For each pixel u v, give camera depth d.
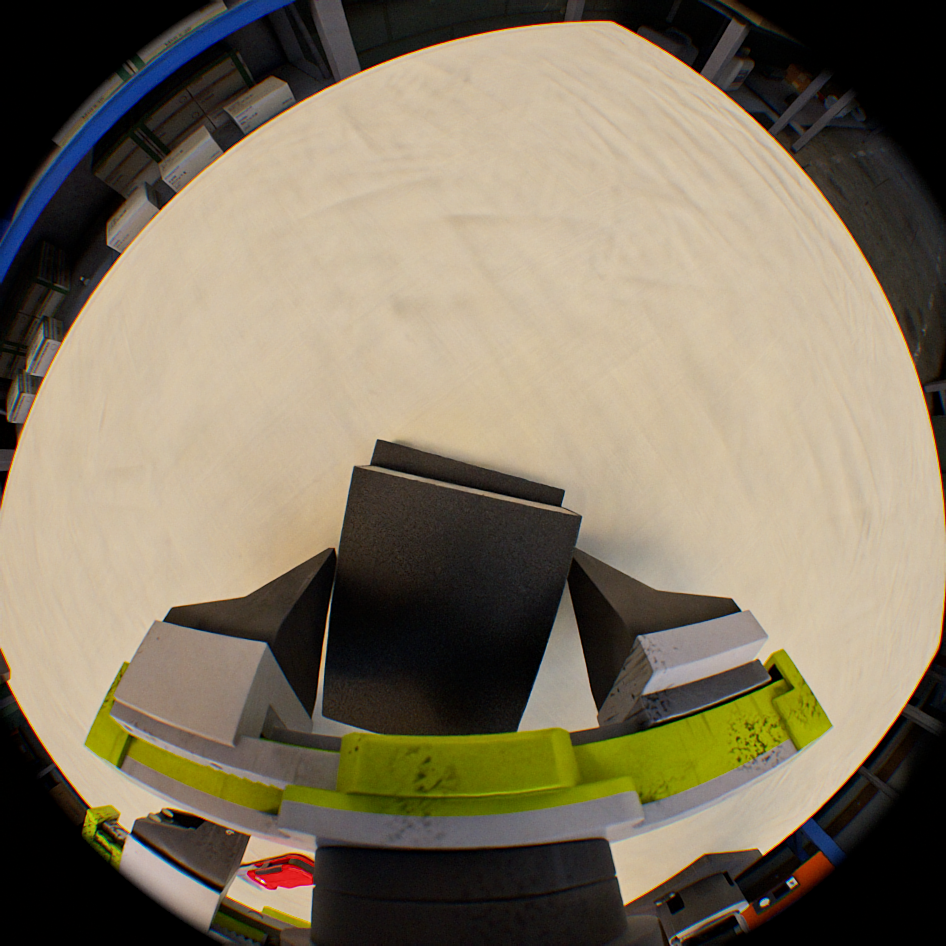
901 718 0.893
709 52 0.682
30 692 0.173
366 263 0.168
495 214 0.168
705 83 0.165
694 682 0.073
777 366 0.169
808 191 0.167
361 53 0.517
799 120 0.728
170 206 0.166
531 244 0.168
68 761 0.174
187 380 0.168
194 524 0.169
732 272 0.168
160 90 0.237
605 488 0.170
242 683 0.060
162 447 0.169
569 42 0.164
